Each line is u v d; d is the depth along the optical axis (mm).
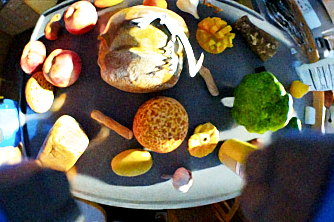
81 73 233
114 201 239
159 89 210
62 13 211
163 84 199
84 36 228
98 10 226
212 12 253
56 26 176
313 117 290
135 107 248
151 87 198
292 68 293
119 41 156
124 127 226
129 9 152
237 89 224
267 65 275
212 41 220
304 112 313
